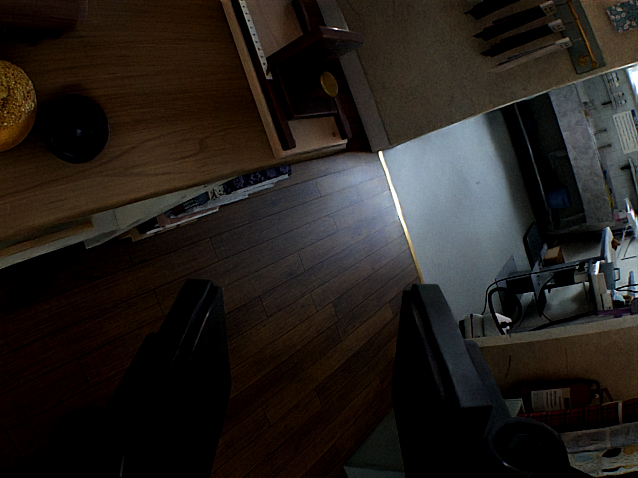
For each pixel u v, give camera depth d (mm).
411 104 2146
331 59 580
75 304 1055
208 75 480
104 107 375
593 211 4417
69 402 980
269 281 1592
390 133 2256
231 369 1386
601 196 4323
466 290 2908
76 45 359
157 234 1287
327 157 2015
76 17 320
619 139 4510
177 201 817
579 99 4185
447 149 3175
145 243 1251
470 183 3399
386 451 1665
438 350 73
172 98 436
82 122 321
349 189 2095
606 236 3135
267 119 524
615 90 4377
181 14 465
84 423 60
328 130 609
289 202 1759
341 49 549
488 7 1658
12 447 830
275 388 1505
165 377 65
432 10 1941
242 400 1389
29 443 868
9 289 928
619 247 4054
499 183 4043
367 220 2156
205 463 79
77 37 361
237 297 1468
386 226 2279
